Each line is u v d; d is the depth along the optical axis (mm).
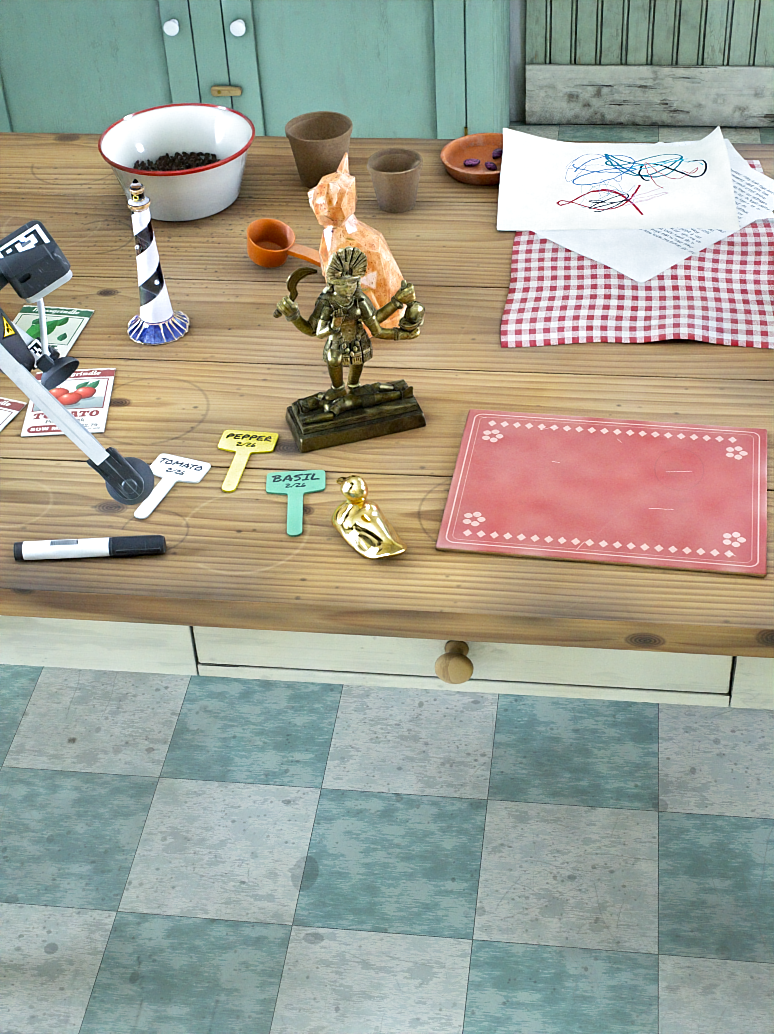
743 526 1447
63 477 1560
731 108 3705
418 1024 1932
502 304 1767
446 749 2273
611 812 2171
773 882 2069
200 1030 1939
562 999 1949
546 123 3788
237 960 2015
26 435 1615
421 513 1492
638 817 2162
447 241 1880
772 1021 1912
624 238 1858
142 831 2183
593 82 3709
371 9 3196
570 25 3641
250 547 1465
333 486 1529
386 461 1556
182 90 3348
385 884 2095
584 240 1860
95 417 1633
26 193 2025
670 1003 1938
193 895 2096
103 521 1505
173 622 1436
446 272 1826
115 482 1308
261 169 2044
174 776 2258
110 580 1439
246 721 2334
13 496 1541
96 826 2194
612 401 1616
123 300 1812
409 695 2359
